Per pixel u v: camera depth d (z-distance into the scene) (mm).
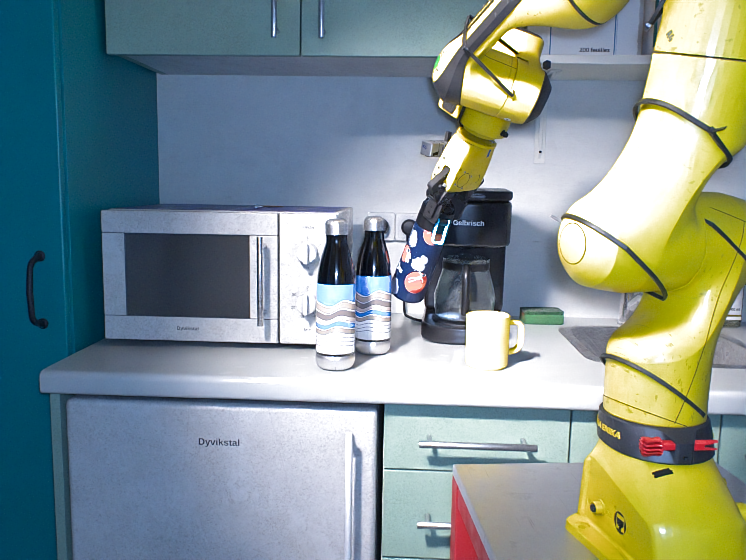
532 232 1755
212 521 1245
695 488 717
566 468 984
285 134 1754
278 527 1241
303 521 1237
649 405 749
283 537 1243
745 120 684
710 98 672
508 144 1730
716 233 730
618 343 778
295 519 1237
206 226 1353
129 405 1226
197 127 1763
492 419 1205
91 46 1394
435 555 1243
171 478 1239
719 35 656
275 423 1216
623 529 744
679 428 744
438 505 1231
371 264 1324
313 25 1406
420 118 1732
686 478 725
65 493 1271
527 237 1757
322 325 1224
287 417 1213
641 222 694
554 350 1419
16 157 1287
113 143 1507
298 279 1357
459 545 974
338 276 1209
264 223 1347
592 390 1163
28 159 1287
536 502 877
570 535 796
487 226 1416
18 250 1310
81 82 1356
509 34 1130
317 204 1773
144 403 1226
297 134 1753
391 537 1243
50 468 1364
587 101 1707
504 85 1067
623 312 1681
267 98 1745
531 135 1724
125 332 1389
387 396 1179
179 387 1195
